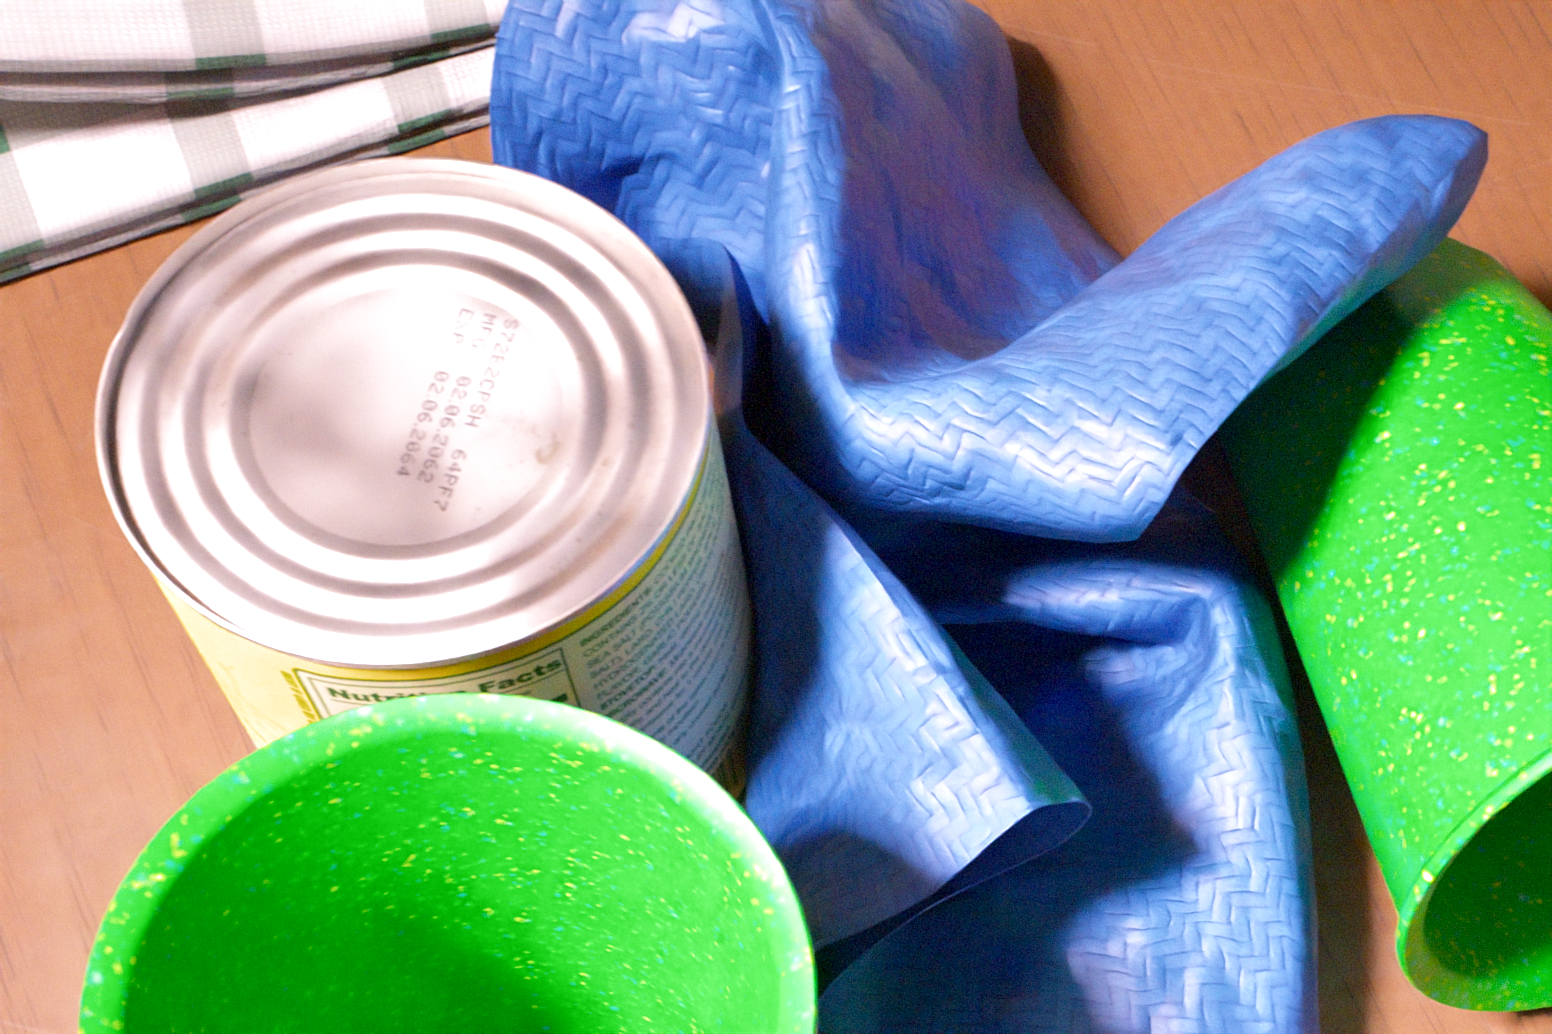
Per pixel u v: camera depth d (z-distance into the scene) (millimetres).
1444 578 436
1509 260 527
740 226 487
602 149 469
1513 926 479
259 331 408
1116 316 437
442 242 413
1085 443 421
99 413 402
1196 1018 453
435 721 386
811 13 447
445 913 425
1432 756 431
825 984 445
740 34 465
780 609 449
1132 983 454
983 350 468
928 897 440
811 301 433
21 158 525
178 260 410
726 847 381
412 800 399
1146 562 478
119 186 524
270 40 521
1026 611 480
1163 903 460
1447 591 435
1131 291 442
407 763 391
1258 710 468
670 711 439
